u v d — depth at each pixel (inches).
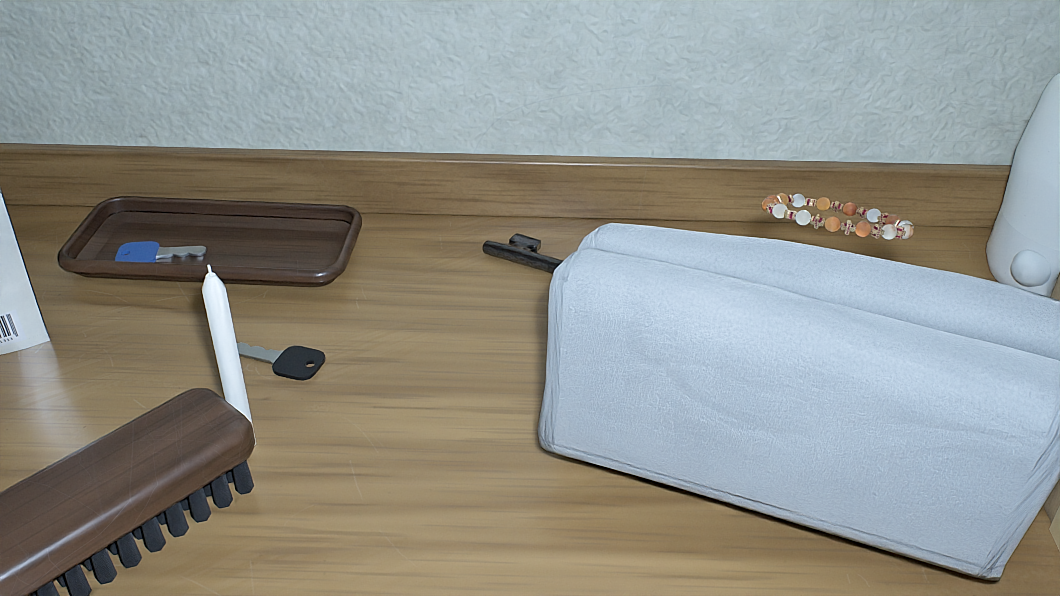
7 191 25.20
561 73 23.43
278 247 23.69
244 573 16.15
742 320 14.32
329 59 23.41
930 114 23.74
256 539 16.72
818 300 14.68
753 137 24.22
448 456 18.33
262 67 23.57
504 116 24.10
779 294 14.53
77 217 25.02
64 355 20.61
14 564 14.45
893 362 13.76
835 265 15.58
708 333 14.49
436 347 20.92
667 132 24.21
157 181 24.89
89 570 16.14
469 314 21.87
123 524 15.51
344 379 20.06
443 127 24.32
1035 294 14.99
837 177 24.25
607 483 17.82
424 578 16.10
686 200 24.74
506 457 18.32
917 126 23.93
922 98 23.52
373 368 20.35
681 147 24.43
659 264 15.06
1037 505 14.04
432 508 17.31
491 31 22.90
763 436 15.06
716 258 16.02
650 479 16.72
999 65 23.00
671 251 16.22
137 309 21.92
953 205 24.59
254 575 16.12
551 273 23.05
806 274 15.60
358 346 20.93
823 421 14.49
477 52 23.20
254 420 19.07
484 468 18.09
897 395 13.80
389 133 24.46
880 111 23.74
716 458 15.65
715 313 14.42
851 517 15.26
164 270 22.20
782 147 24.35
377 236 24.42
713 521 17.12
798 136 24.17
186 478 16.11
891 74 23.20
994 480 13.94
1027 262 21.54
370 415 19.21
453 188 24.75
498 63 23.33
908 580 16.15
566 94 23.73
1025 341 14.50
